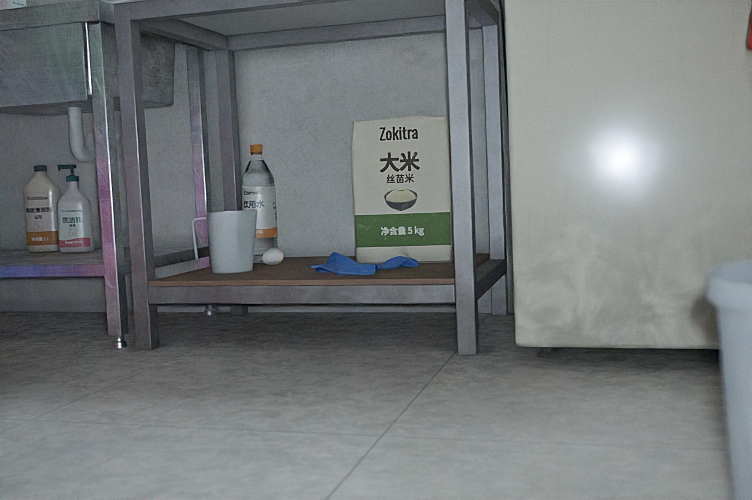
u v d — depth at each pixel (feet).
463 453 3.736
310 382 5.180
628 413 4.232
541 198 5.182
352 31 7.449
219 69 7.826
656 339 5.071
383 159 6.799
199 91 7.856
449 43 5.593
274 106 7.878
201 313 8.176
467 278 5.702
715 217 4.920
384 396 4.772
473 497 3.222
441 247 6.774
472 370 5.311
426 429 4.115
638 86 4.970
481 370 5.300
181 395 4.995
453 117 5.630
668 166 4.965
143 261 6.364
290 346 6.343
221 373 5.533
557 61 5.083
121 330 6.544
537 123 5.148
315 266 6.807
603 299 5.135
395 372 5.348
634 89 4.978
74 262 6.768
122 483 3.540
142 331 6.421
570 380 4.949
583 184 5.106
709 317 4.978
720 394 4.504
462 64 5.582
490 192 7.246
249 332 7.016
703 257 4.957
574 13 5.032
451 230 6.764
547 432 3.983
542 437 3.912
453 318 7.268
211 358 6.027
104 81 6.389
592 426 4.045
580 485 3.295
